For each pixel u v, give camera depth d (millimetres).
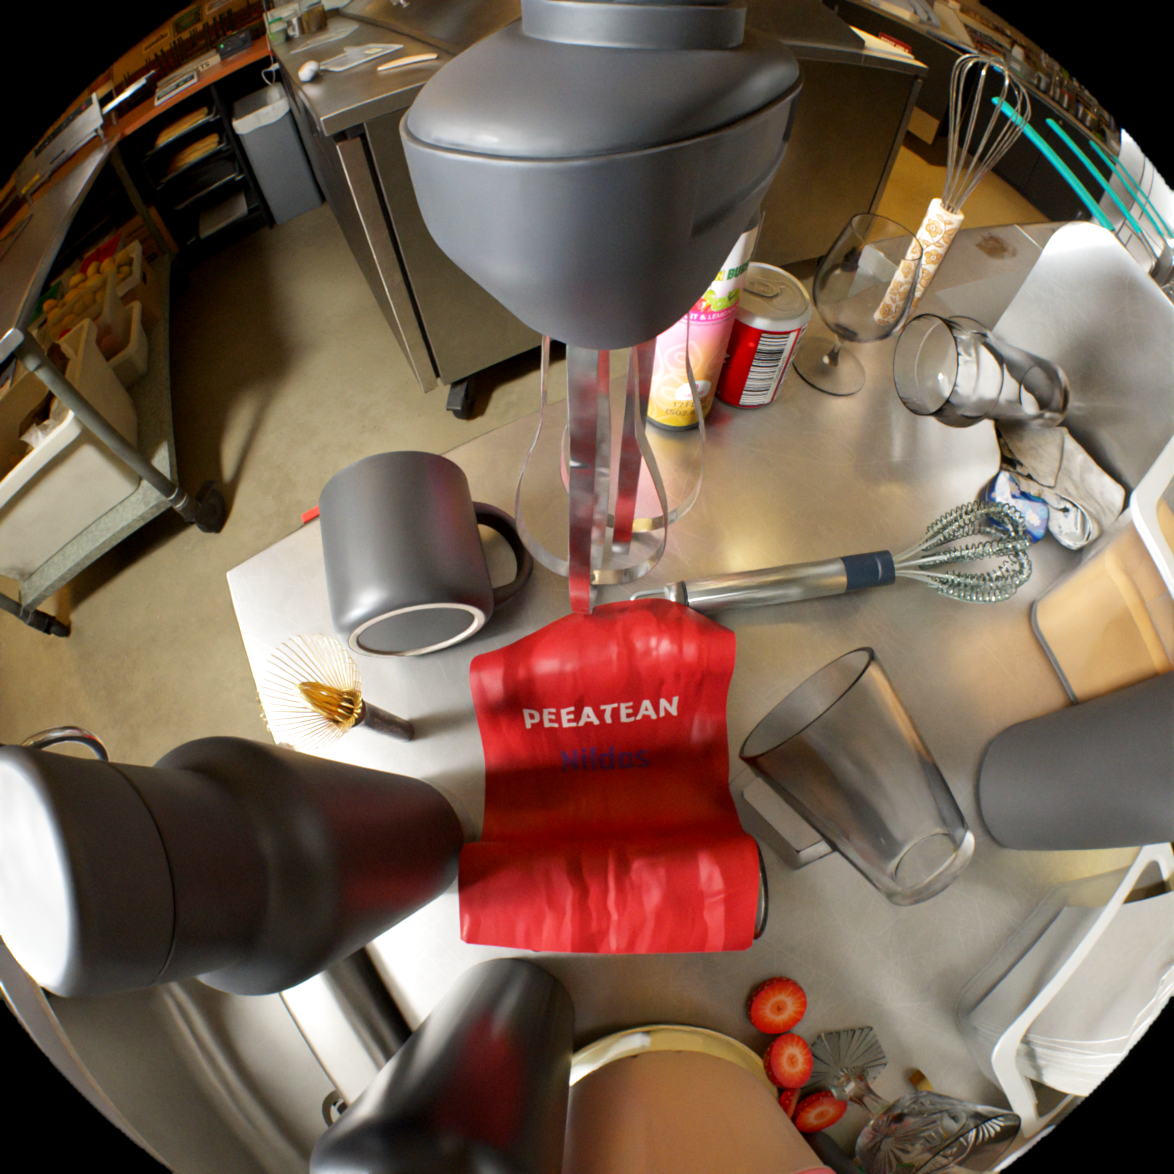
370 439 1490
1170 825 137
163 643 1287
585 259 93
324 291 1740
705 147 79
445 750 314
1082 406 372
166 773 99
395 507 270
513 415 1504
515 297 114
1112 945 172
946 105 1754
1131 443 333
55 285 1313
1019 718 311
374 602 255
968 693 319
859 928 272
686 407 359
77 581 1360
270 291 1767
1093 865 267
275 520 1408
